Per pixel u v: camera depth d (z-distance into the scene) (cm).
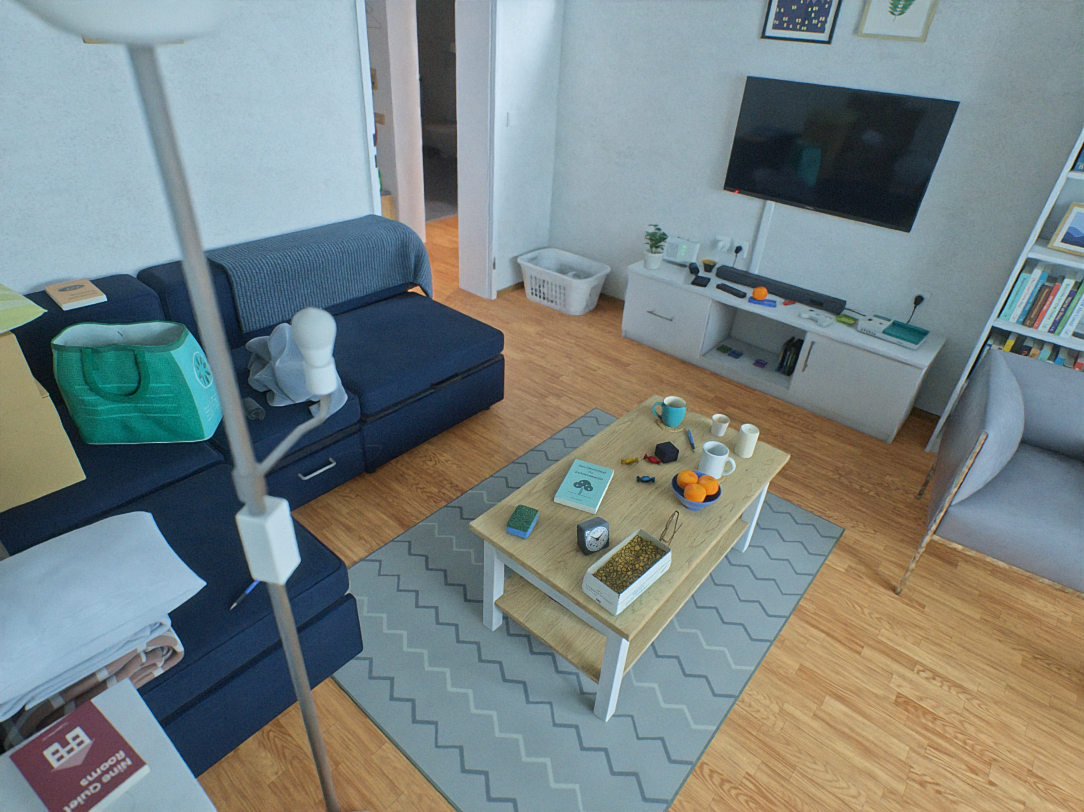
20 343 203.6
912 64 271.3
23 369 159.3
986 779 169.6
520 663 190.3
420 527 236.4
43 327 206.9
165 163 57.3
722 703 183.2
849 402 305.6
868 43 278.6
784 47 300.8
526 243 426.6
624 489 193.5
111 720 115.5
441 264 470.3
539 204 420.9
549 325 392.4
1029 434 222.7
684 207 366.3
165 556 123.8
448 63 736.8
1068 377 218.3
